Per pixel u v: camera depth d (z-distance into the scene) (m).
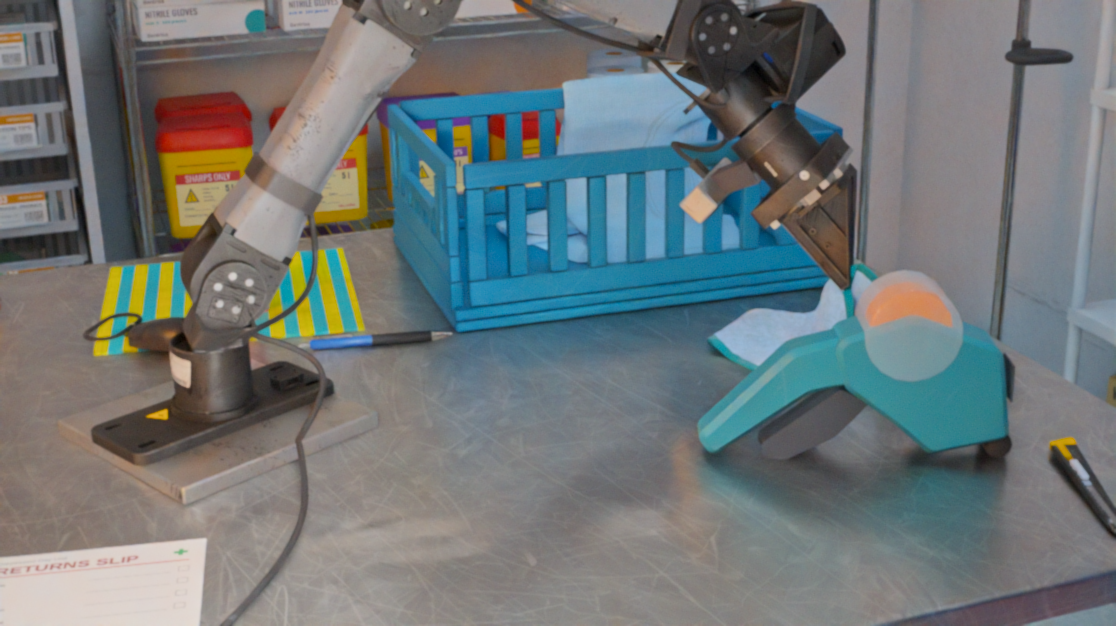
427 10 1.092
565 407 1.213
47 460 1.133
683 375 1.272
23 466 1.124
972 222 3.674
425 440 1.157
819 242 1.276
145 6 2.740
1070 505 1.037
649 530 1.015
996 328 3.039
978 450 1.123
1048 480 1.074
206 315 1.105
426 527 1.024
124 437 1.113
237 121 2.934
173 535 1.018
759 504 1.048
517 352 1.329
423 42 1.110
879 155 3.914
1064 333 3.382
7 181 3.158
